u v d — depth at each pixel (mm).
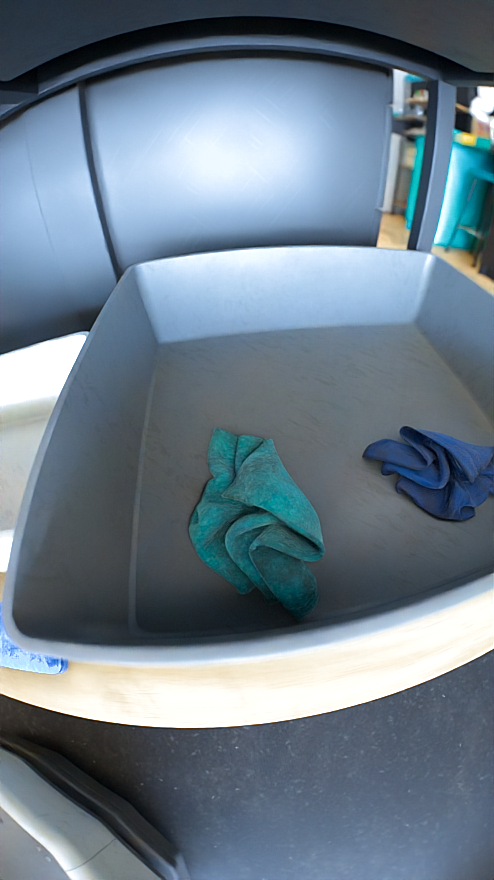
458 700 316
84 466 243
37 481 176
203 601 267
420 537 302
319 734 314
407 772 244
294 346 526
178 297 489
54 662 193
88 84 233
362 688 211
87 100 265
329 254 469
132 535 307
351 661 229
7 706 275
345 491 343
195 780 256
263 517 276
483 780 179
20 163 317
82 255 496
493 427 399
